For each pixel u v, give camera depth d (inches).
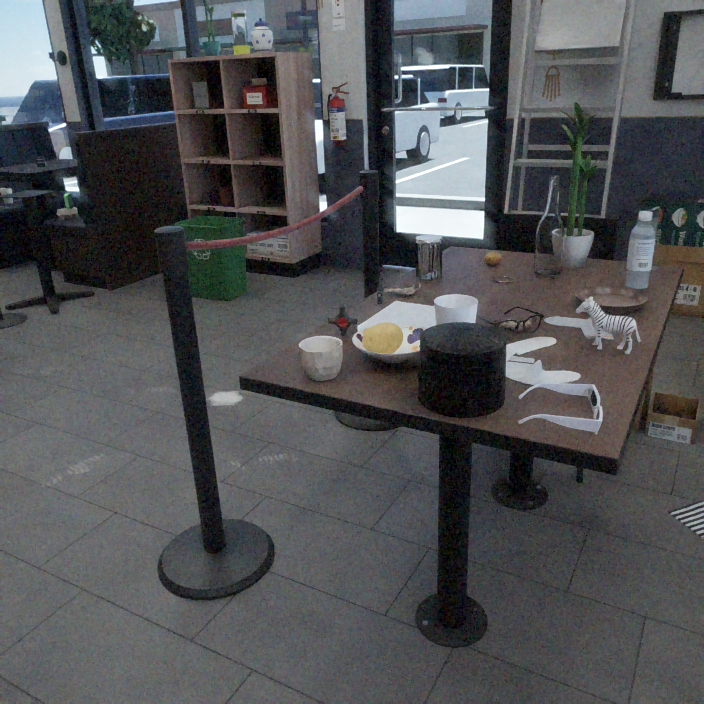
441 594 66.33
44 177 188.06
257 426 108.68
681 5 134.81
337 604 71.29
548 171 158.58
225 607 71.52
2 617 71.44
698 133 140.81
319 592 73.06
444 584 65.52
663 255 145.87
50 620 70.76
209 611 71.07
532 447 43.82
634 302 67.46
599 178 153.55
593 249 91.77
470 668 62.97
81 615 71.26
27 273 205.25
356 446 101.58
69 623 70.26
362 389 51.73
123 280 187.30
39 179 186.81
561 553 77.39
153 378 128.08
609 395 49.15
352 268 195.57
